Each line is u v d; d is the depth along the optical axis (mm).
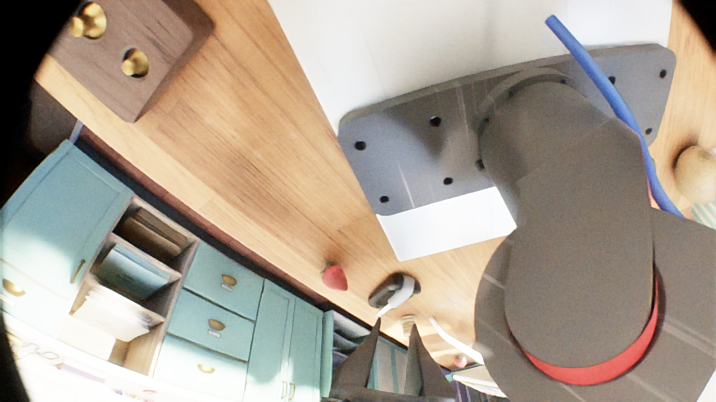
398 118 131
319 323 2007
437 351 494
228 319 1357
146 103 113
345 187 195
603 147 64
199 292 1265
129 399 1094
